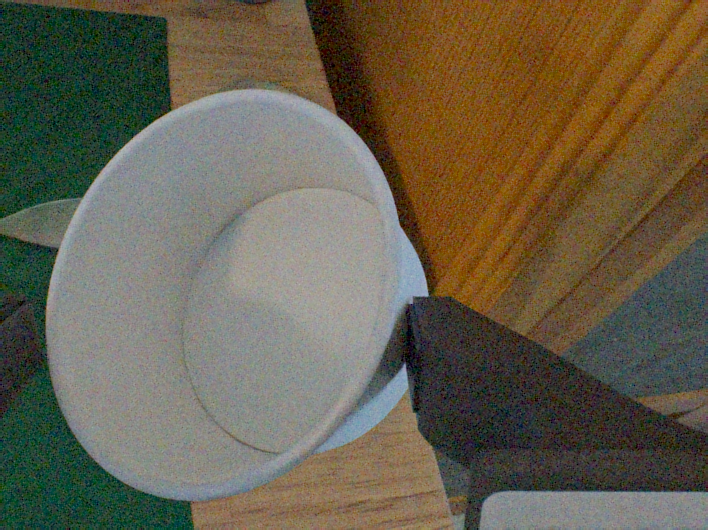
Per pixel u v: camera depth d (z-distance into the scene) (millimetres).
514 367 94
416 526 264
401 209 431
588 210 248
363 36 492
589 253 281
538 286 300
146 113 369
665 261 310
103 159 339
